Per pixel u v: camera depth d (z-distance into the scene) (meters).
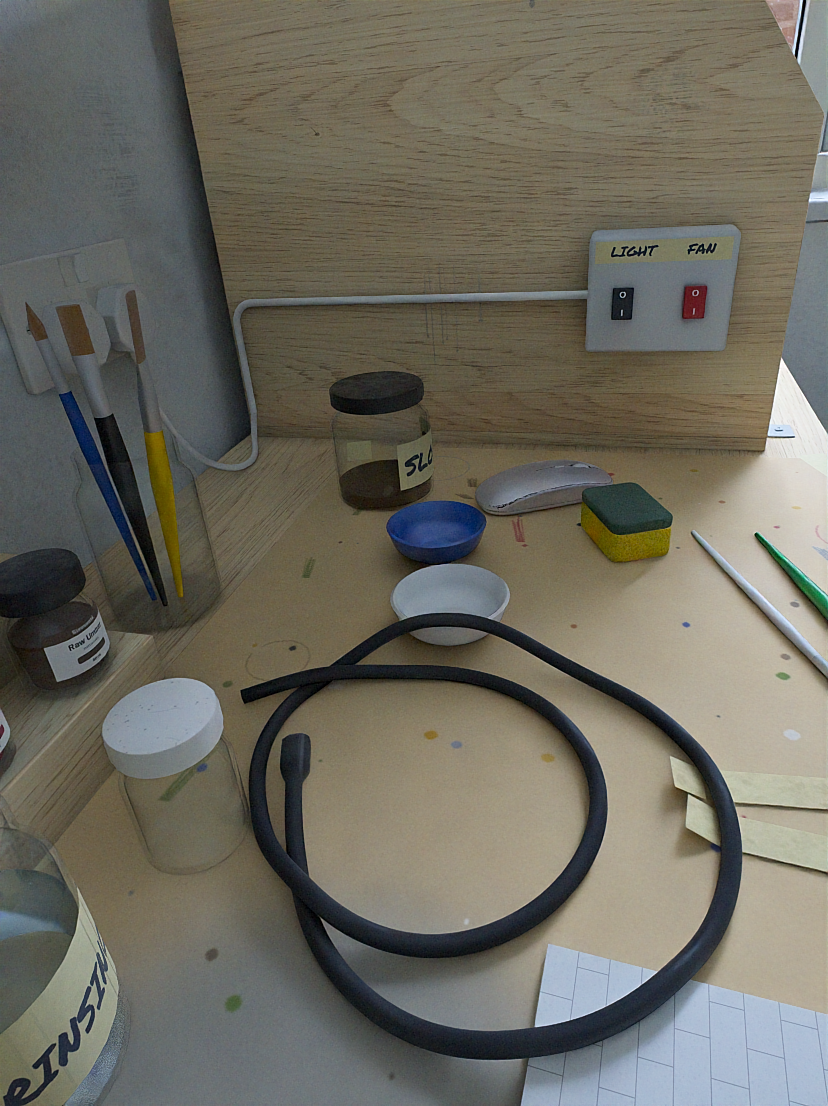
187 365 0.702
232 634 0.461
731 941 0.267
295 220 0.655
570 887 0.283
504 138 0.580
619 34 0.529
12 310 0.487
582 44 0.537
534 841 0.310
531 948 0.270
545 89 0.557
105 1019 0.233
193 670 0.431
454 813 0.326
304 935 0.276
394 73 0.578
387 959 0.270
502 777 0.342
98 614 0.353
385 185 0.621
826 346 1.196
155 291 0.647
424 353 0.685
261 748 0.359
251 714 0.394
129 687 0.372
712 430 0.653
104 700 0.353
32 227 0.510
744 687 0.384
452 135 0.589
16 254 0.498
